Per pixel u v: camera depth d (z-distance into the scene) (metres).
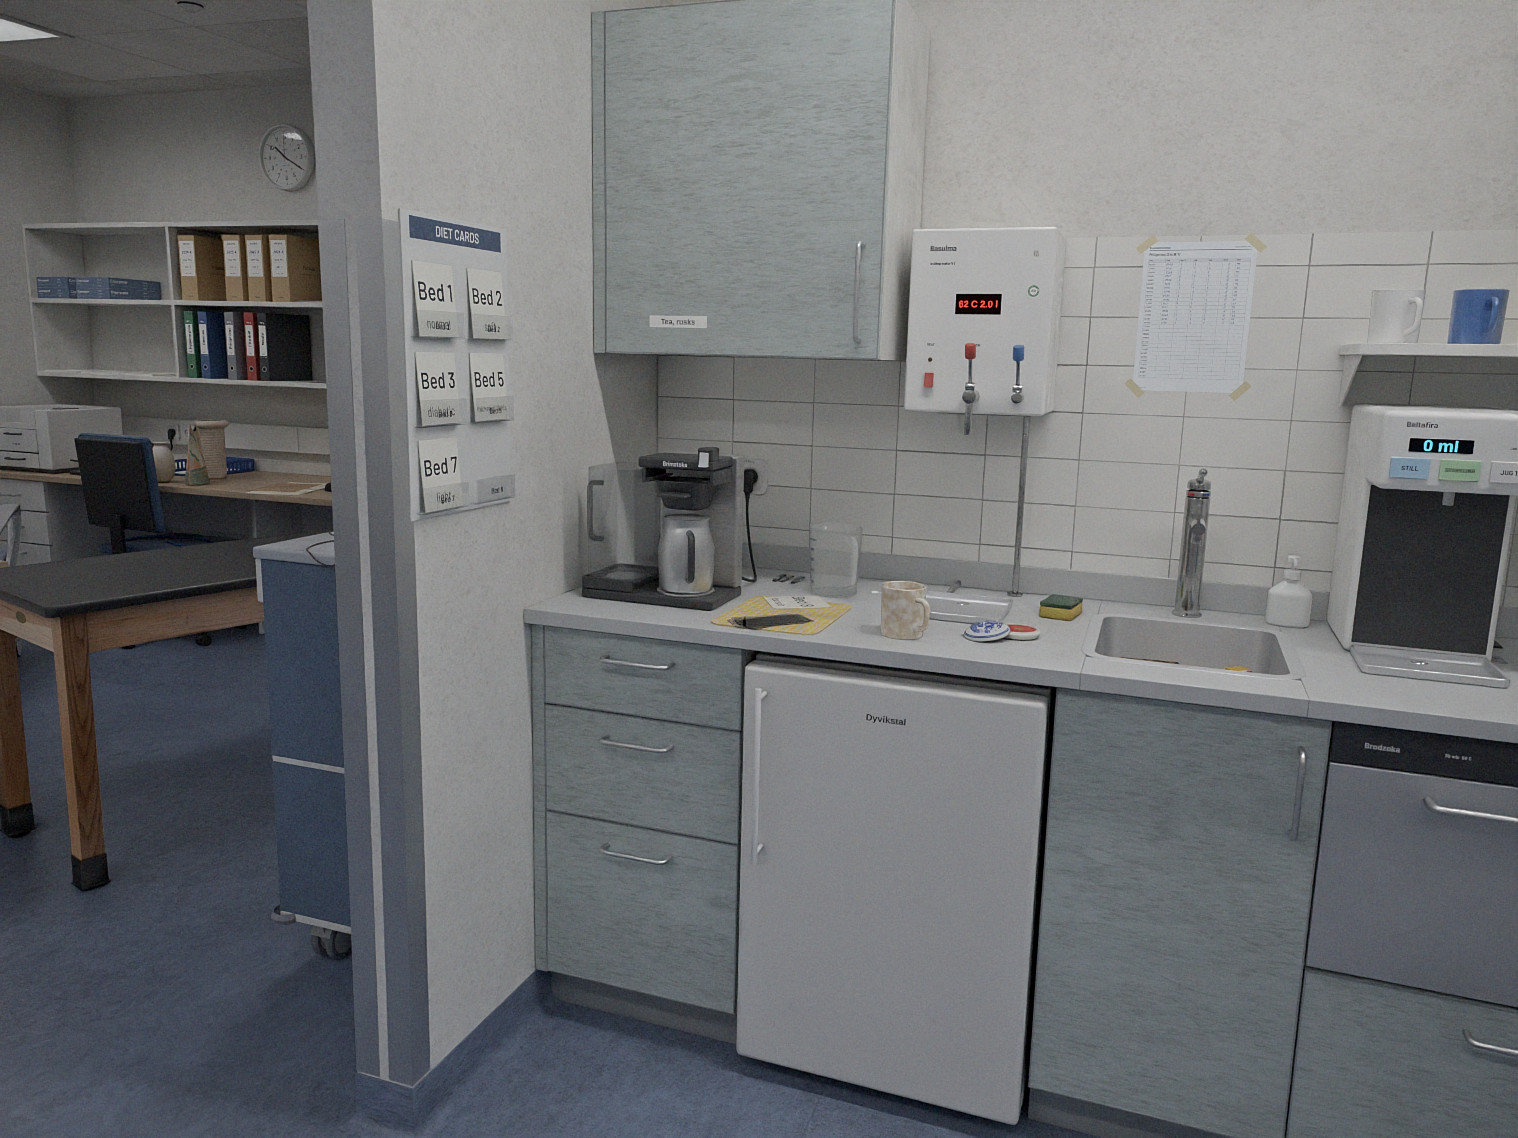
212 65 4.943
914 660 1.933
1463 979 1.735
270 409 5.628
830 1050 2.117
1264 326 2.212
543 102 2.115
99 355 5.961
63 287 5.556
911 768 1.967
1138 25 2.207
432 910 1.997
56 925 2.709
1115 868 1.897
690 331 2.288
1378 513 1.959
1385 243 2.119
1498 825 1.683
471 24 1.889
